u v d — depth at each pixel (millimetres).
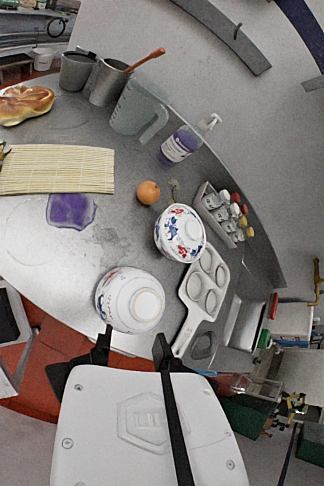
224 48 132
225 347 447
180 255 289
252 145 328
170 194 395
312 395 1561
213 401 65
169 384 76
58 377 67
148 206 348
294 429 737
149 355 286
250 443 657
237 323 790
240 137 327
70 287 226
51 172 217
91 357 95
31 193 195
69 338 828
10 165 161
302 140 230
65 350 784
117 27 113
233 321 803
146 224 337
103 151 285
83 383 59
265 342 604
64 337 808
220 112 290
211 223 460
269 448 498
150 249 334
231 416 1177
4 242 162
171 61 199
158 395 66
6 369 191
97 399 51
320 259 480
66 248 233
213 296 431
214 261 438
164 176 394
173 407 56
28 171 187
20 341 484
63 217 234
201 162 442
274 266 669
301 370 2330
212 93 251
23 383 494
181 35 127
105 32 124
